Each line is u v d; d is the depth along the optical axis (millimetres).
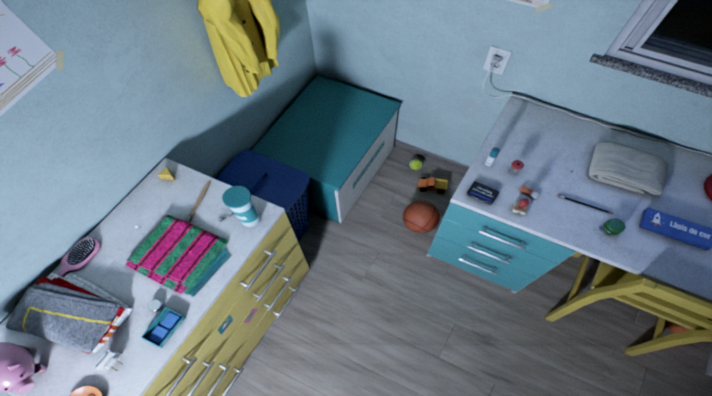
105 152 1232
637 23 1263
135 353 1147
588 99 1560
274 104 1935
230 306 1354
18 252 1140
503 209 1431
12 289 1180
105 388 1106
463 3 1447
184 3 1221
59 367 1131
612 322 1943
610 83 1462
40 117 1014
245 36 1255
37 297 1172
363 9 1663
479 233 1584
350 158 1866
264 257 1408
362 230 2174
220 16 1172
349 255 2110
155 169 1427
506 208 1433
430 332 1929
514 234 1471
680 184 1472
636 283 1283
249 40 1273
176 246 1276
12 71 911
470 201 1447
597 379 1830
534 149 1547
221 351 1483
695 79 1331
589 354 1879
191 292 1225
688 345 1893
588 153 1536
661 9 1222
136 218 1340
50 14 923
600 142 1529
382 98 2028
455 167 2321
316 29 1878
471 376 1840
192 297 1218
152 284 1237
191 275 1232
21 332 1176
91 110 1125
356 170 1938
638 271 1324
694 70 1317
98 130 1175
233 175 1761
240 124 1772
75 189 1203
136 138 1310
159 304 1192
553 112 1628
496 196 1437
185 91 1397
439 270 2069
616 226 1359
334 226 2186
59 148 1097
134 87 1211
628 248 1361
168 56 1264
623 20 1261
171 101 1363
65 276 1236
